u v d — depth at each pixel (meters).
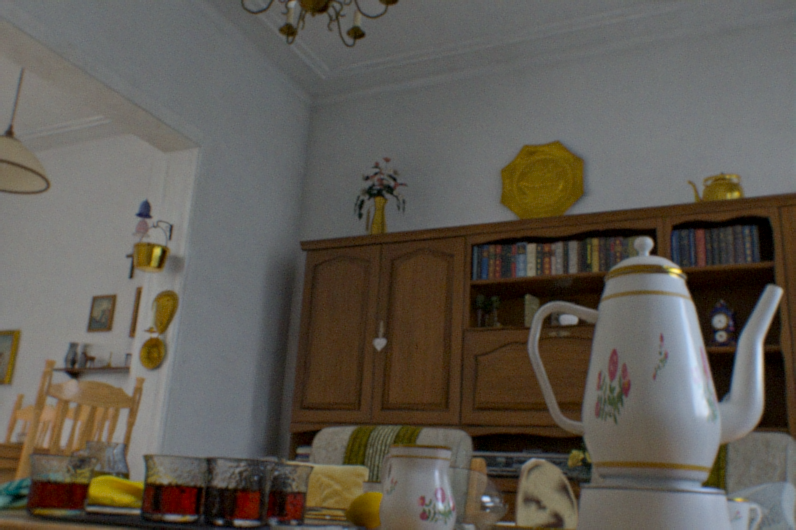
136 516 0.964
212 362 4.622
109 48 4.046
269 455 5.080
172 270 4.463
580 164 4.789
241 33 5.070
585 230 4.275
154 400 4.251
